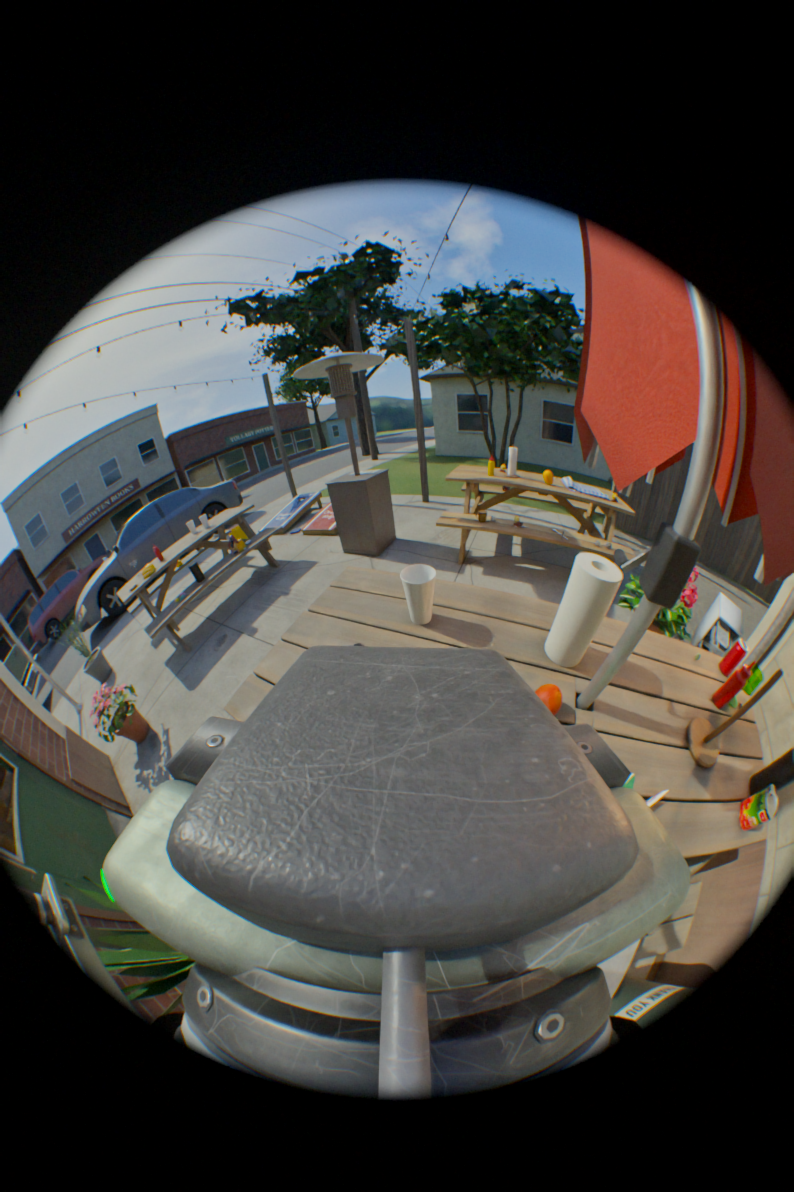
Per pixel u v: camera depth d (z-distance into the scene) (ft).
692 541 0.614
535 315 4.232
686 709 1.388
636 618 1.068
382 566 8.065
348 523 8.018
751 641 1.598
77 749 2.470
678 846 0.690
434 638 2.386
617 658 1.274
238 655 6.034
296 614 6.884
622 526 9.110
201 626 7.215
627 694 1.674
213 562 11.058
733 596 5.385
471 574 7.287
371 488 7.024
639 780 1.180
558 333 4.665
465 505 7.066
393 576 3.162
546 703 1.575
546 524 9.650
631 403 0.349
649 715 1.488
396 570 7.807
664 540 0.740
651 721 1.448
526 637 2.265
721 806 0.656
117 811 2.429
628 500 8.083
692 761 1.070
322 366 4.700
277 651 2.487
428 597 2.266
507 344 6.976
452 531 9.448
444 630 2.439
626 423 0.411
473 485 6.732
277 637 6.324
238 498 15.798
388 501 8.155
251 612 7.279
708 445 0.299
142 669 6.136
